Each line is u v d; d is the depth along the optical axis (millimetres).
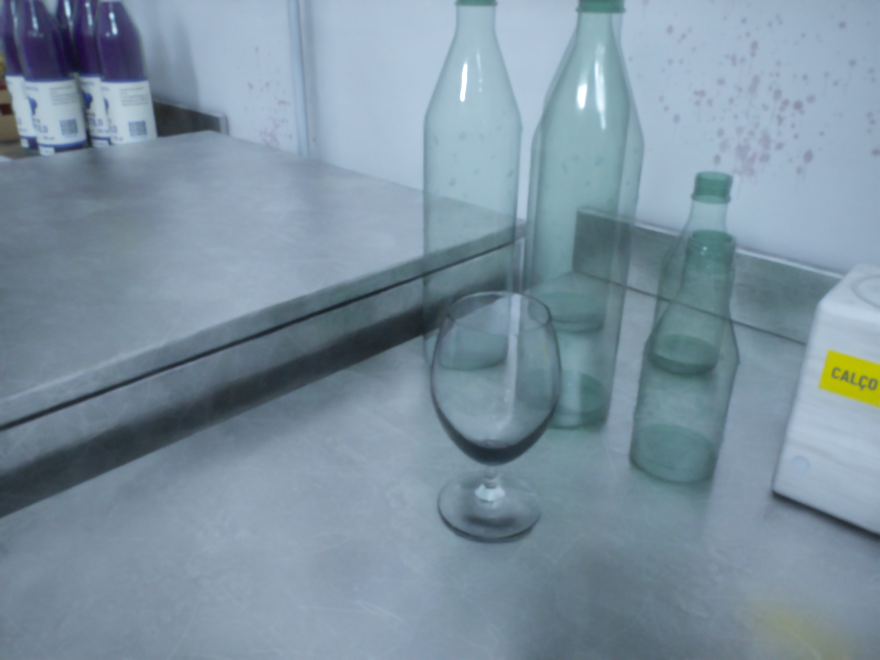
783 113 623
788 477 457
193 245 691
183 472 484
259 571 405
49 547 421
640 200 745
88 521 440
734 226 684
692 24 654
